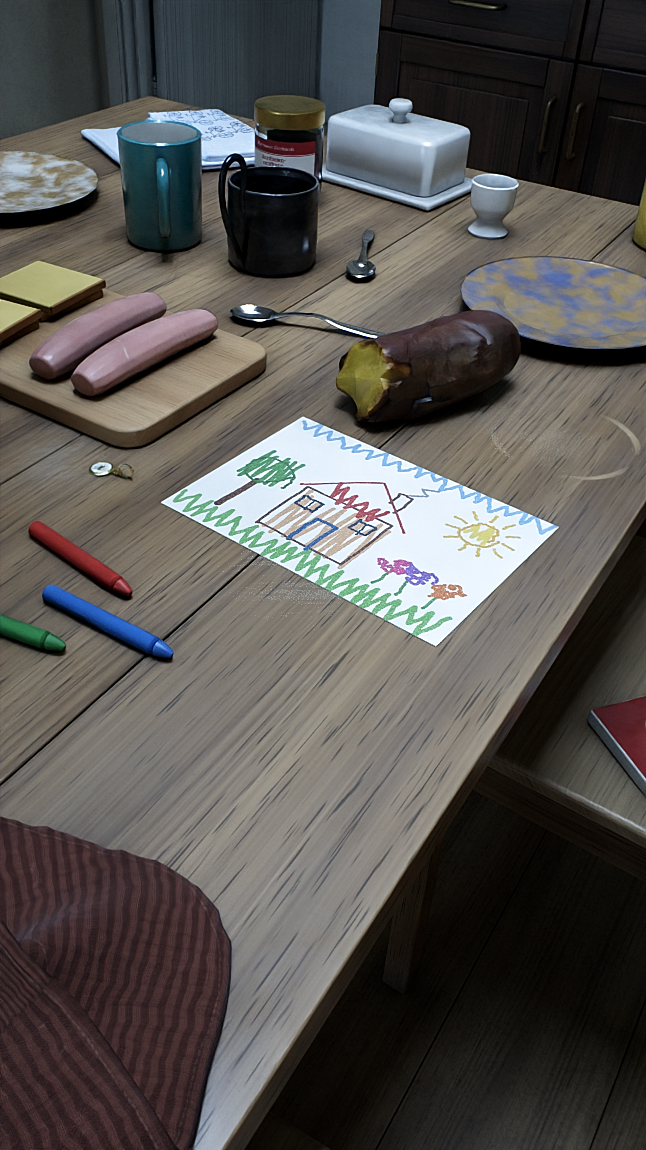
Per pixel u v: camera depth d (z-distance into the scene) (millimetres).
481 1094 1108
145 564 601
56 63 3087
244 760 487
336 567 607
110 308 778
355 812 466
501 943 1251
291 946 411
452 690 531
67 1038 364
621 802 847
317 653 548
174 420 719
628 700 919
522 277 943
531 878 1327
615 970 1230
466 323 748
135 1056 369
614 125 2095
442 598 589
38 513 636
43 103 3099
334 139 1145
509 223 1090
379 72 2296
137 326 791
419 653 552
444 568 611
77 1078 354
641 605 1052
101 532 624
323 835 455
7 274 921
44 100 3098
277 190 971
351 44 3864
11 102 2995
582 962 1237
